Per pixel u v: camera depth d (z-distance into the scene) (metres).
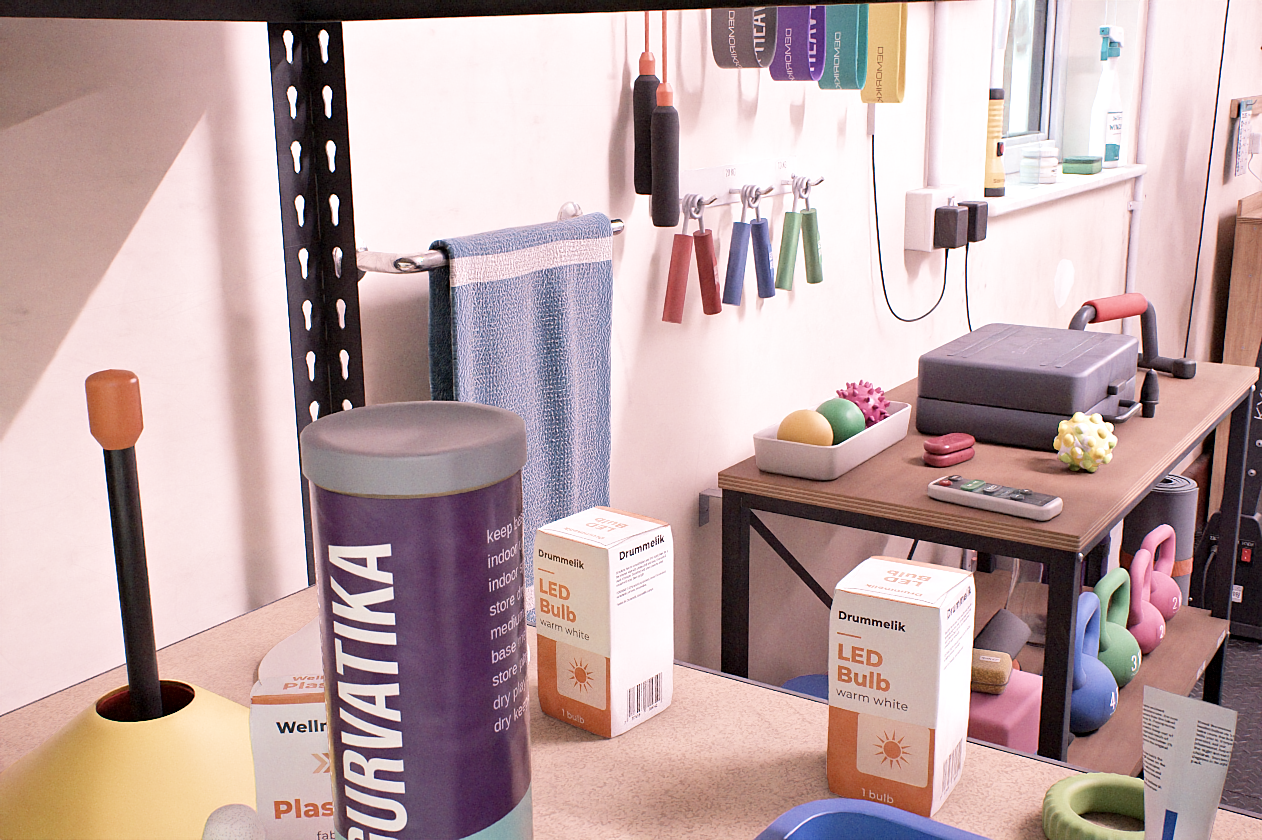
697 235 1.496
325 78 0.985
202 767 0.719
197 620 1.033
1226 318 4.089
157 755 0.714
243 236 1.022
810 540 1.903
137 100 0.932
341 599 0.479
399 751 0.485
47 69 0.875
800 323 1.792
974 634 2.097
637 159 1.404
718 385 1.636
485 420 0.506
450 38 1.178
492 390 1.167
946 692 0.714
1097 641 1.823
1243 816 0.723
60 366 0.910
